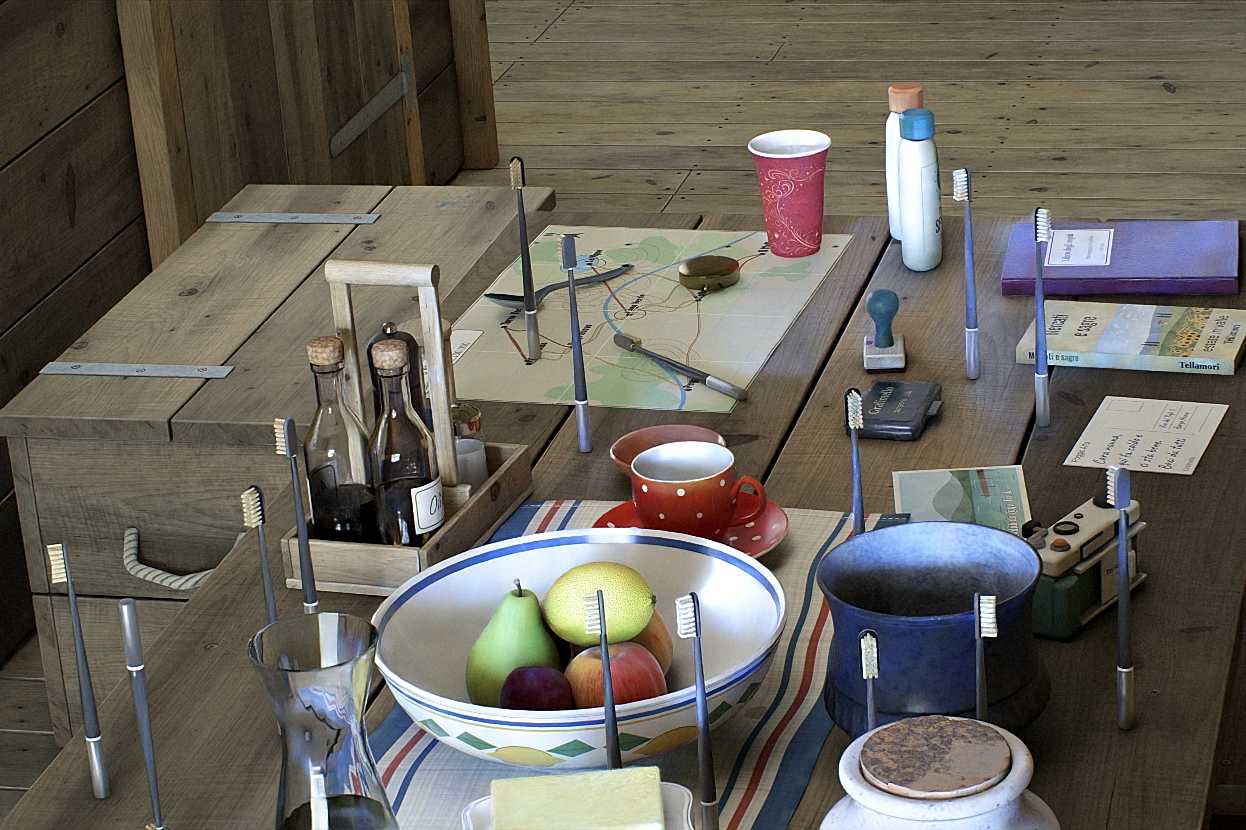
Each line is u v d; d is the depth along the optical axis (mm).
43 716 4029
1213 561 2434
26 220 4184
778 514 2519
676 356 2908
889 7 6795
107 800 2214
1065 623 2318
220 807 2193
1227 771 2765
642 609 2197
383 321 3878
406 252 4106
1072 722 2215
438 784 2198
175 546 3710
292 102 4964
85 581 3759
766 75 6397
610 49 6655
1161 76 6193
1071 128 5933
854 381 2823
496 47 6733
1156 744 2177
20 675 4142
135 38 4445
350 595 2491
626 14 6898
